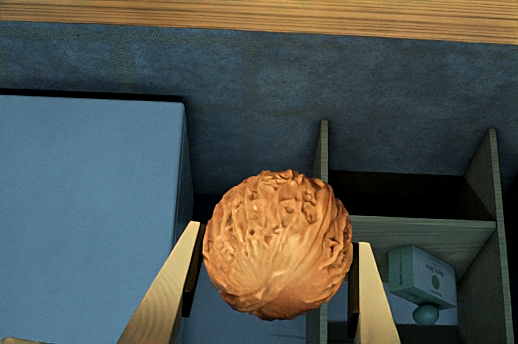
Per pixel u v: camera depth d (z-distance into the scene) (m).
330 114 2.294
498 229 2.194
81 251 1.995
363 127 2.349
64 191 2.060
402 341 2.571
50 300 1.941
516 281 2.479
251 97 2.232
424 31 0.394
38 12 0.391
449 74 2.105
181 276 0.241
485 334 2.258
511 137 2.368
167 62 2.102
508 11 0.379
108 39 2.024
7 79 2.192
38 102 2.164
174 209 2.054
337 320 2.593
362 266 0.253
